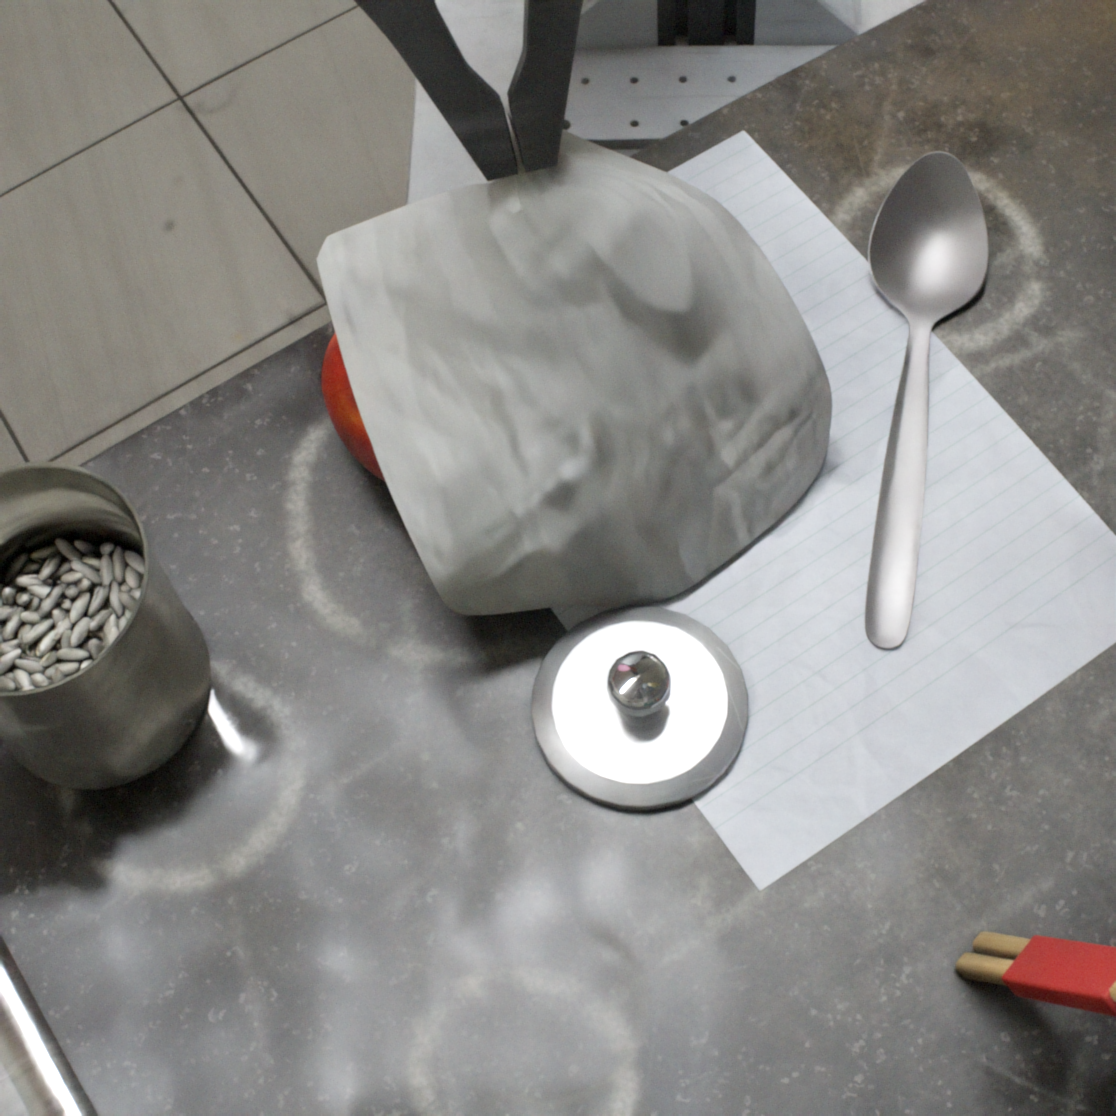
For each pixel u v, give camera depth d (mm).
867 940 527
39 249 1661
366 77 1729
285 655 580
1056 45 677
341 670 577
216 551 598
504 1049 519
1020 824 540
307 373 628
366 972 532
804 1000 520
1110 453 595
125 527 541
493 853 547
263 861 549
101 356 1601
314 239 1644
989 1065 508
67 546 559
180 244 1652
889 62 677
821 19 1072
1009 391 608
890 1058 511
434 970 531
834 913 532
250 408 623
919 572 580
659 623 569
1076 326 619
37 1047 522
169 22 1781
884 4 1119
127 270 1642
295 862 549
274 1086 518
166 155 1701
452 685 572
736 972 526
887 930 528
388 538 597
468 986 528
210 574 595
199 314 1615
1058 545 581
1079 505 587
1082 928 524
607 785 547
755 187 652
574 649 567
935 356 616
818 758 554
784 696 563
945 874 535
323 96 1722
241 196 1672
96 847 554
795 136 663
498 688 571
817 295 630
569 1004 524
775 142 662
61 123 1730
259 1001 530
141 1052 524
